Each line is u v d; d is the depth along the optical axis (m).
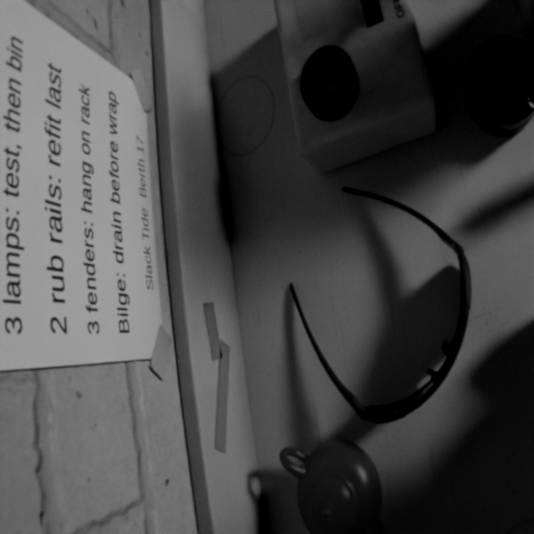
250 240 0.448
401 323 0.373
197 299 0.376
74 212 0.274
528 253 0.328
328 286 0.406
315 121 0.355
